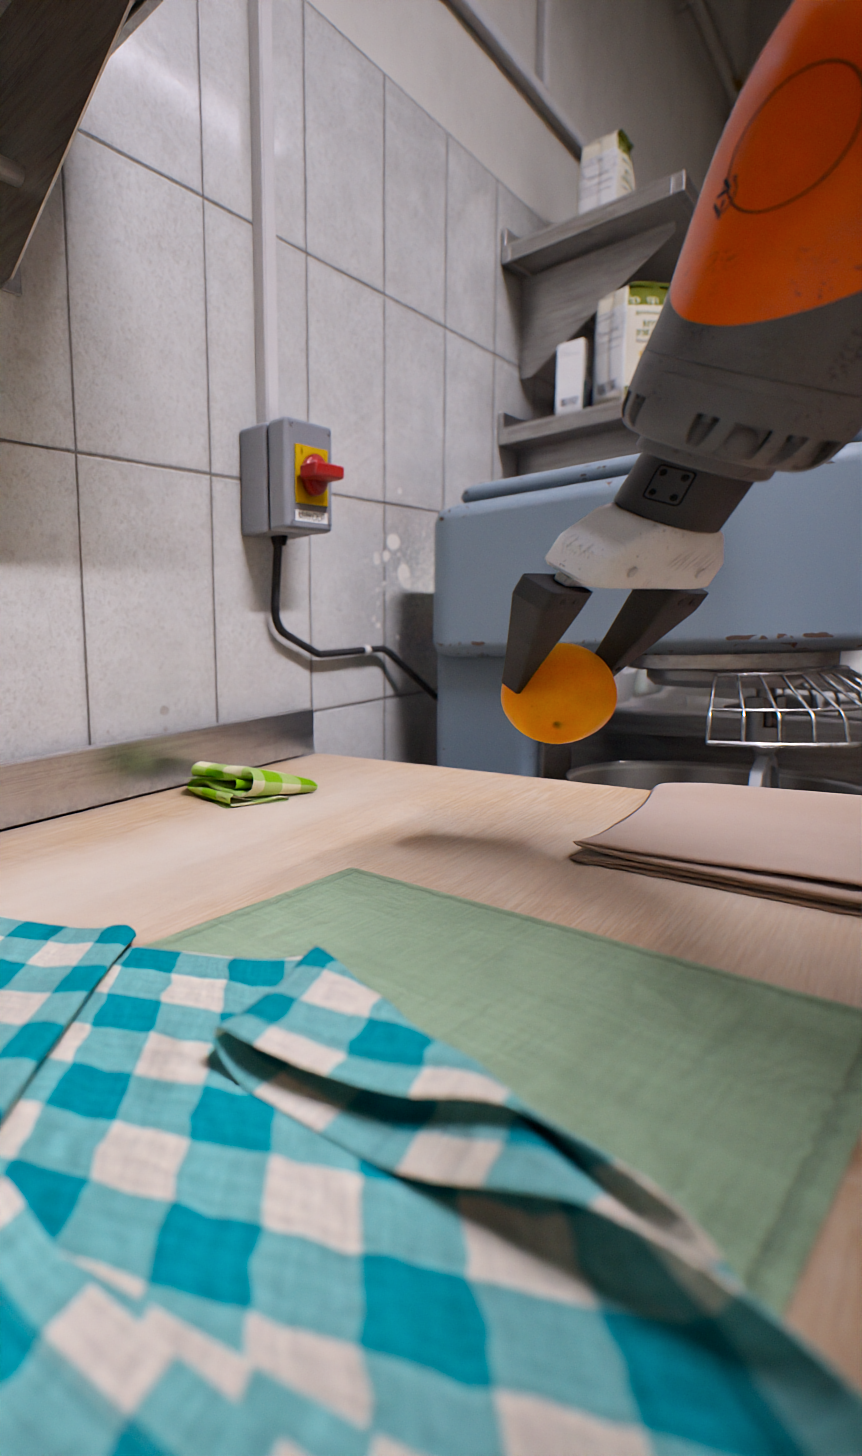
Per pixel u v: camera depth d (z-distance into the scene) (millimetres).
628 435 1223
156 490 750
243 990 317
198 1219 196
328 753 994
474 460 1241
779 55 289
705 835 483
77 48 502
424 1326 163
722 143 315
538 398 1412
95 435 693
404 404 1073
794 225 288
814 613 721
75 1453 139
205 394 790
